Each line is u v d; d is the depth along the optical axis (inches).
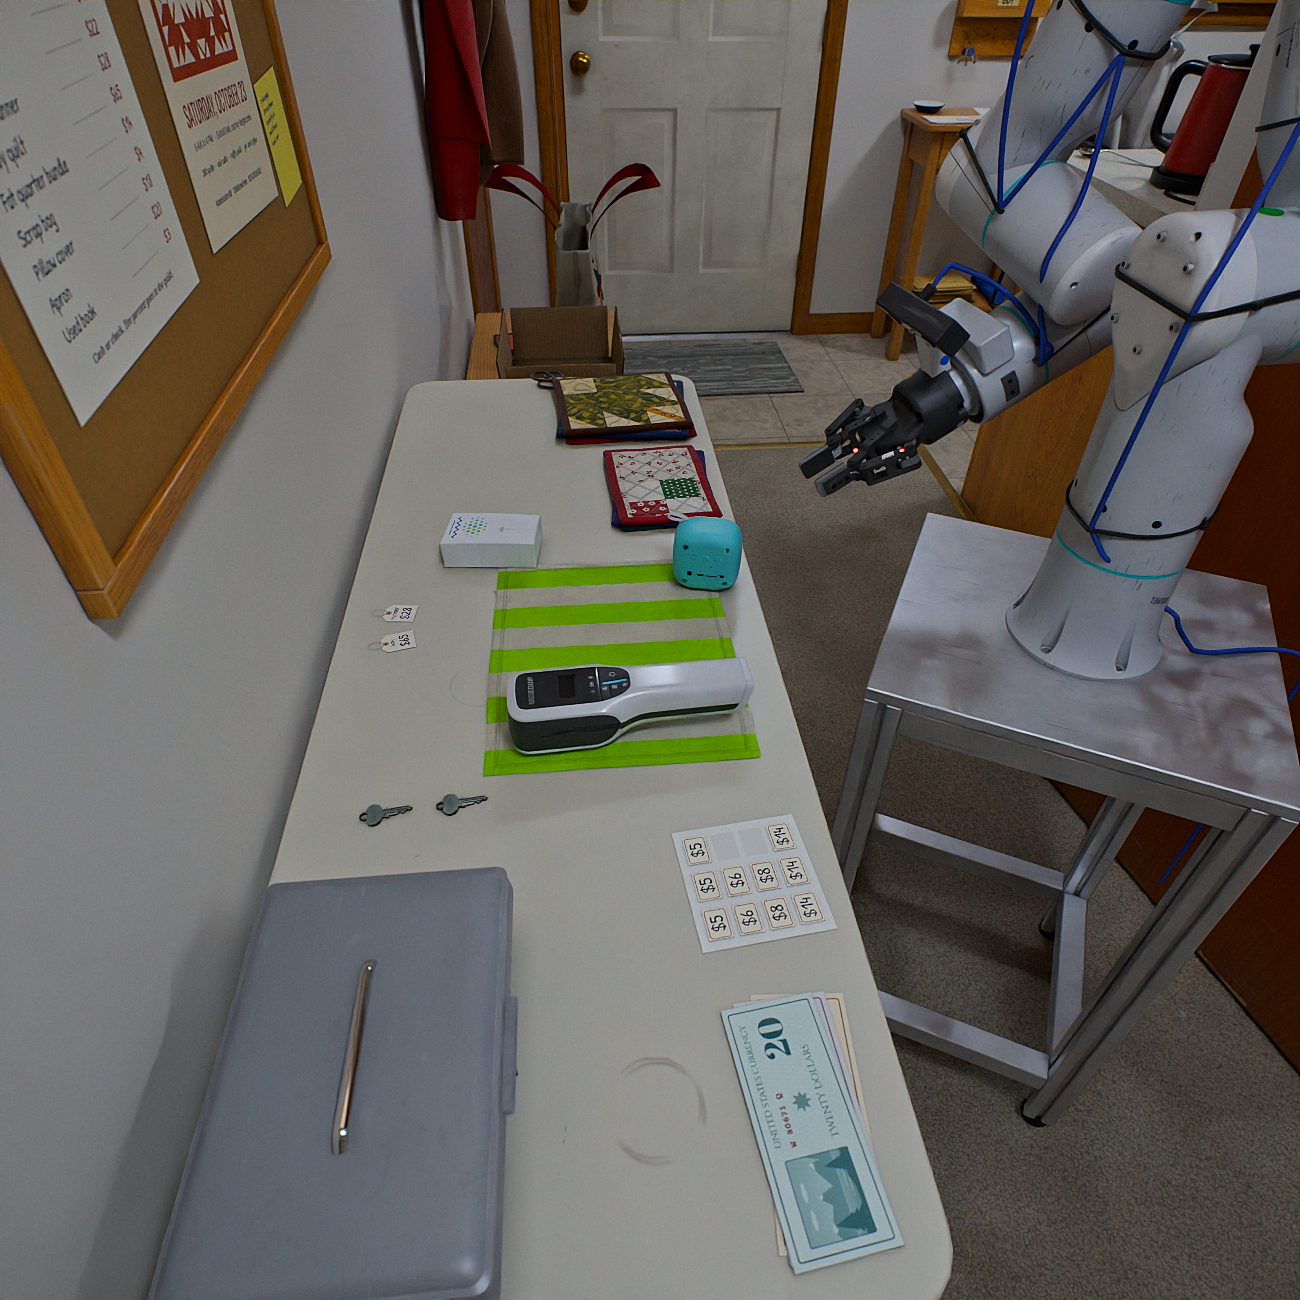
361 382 44.28
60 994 17.14
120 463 19.69
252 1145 18.04
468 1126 18.37
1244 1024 54.10
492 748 30.81
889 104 119.07
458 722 31.81
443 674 33.76
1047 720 33.05
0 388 15.37
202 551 24.66
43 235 17.19
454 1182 17.57
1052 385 80.94
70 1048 17.37
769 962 24.77
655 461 45.61
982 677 34.85
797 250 130.72
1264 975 52.51
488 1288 16.56
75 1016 17.59
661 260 129.84
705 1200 20.22
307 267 34.28
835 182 124.96
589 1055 22.72
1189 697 34.10
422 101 69.40
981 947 57.88
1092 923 59.34
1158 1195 46.87
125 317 20.18
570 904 26.12
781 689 33.34
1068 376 78.24
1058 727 32.78
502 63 73.60
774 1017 23.46
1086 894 54.25
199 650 24.12
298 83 36.32
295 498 32.99
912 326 33.20
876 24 112.85
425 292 65.69
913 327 33.15
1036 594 35.78
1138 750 31.93
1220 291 25.12
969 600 38.68
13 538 16.49
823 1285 19.01
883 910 59.92
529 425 49.72
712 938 25.25
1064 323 32.83
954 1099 50.51
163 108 22.82
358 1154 17.94
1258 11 115.73
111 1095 18.70
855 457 35.96
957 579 39.87
